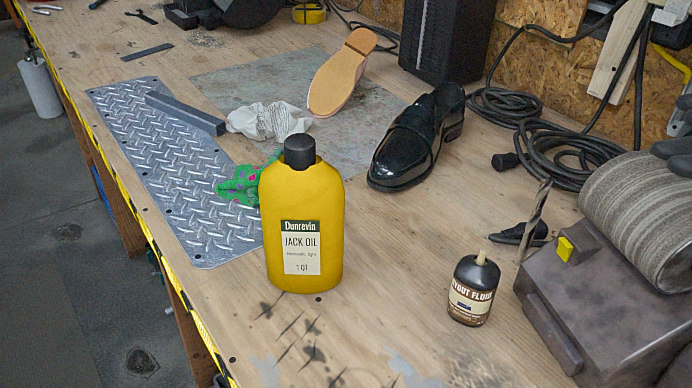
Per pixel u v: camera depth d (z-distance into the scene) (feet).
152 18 4.592
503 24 3.492
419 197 2.632
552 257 1.926
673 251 1.280
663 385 1.693
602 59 2.938
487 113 3.204
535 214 2.065
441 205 2.583
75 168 7.515
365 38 3.519
